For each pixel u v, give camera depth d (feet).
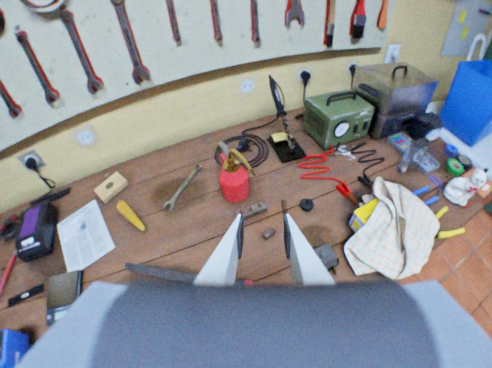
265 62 2.353
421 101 2.238
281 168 2.227
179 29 1.676
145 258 1.674
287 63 2.457
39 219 1.697
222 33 1.844
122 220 1.912
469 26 2.900
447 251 4.426
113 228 1.859
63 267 1.606
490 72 2.593
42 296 1.432
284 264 1.611
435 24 2.687
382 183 1.568
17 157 1.814
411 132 2.430
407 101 2.137
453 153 2.205
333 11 1.948
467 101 2.345
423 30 2.712
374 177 2.092
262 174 2.183
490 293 3.622
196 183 2.146
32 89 1.421
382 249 1.474
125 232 1.830
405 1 2.266
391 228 1.491
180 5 1.533
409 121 2.411
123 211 1.869
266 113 2.866
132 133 2.314
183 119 2.468
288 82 2.651
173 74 1.945
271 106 2.817
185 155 2.416
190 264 1.639
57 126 1.857
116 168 2.362
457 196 1.780
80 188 2.201
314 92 2.906
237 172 1.804
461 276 4.001
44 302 1.398
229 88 2.424
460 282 3.921
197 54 1.901
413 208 1.690
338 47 2.372
